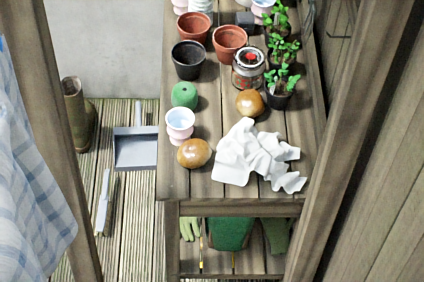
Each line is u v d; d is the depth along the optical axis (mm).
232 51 1969
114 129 2797
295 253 1883
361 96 1307
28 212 805
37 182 857
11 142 787
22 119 889
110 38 2697
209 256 2175
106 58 2789
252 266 2159
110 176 2737
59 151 1436
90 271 1902
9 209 674
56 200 908
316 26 2110
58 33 2670
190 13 2057
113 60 2799
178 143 1834
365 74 1256
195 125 1890
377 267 1418
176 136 1798
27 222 811
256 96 1872
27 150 815
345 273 1698
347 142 1428
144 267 2493
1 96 748
